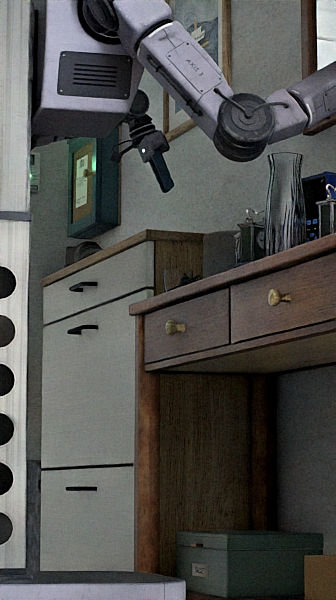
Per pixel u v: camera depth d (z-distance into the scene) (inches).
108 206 168.09
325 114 100.77
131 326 130.65
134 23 99.00
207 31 146.45
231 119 97.46
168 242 128.83
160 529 125.21
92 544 137.55
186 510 126.30
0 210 104.12
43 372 155.32
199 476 127.14
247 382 129.95
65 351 148.47
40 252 180.34
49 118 107.47
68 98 104.64
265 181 132.35
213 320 108.56
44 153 182.15
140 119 133.43
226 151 99.22
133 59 105.08
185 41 99.69
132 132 135.28
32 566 161.39
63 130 111.00
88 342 141.73
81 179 173.69
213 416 128.34
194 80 98.56
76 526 142.30
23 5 106.54
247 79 137.22
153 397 121.76
